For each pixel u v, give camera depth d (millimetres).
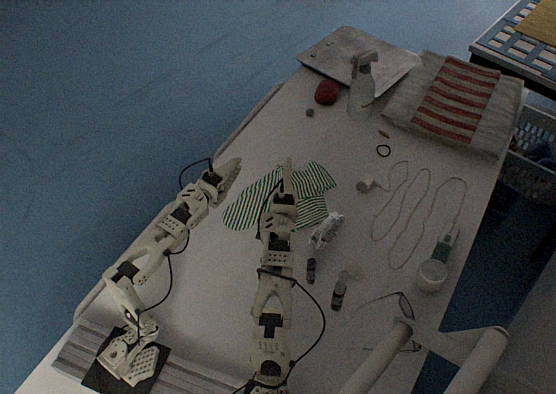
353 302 1095
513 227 2263
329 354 1021
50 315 2032
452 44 3189
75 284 2125
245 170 1346
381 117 1468
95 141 2681
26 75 3089
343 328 1057
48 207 2398
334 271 1146
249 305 1096
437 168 1337
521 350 1077
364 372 686
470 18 3393
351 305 1091
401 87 1509
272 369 827
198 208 892
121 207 2388
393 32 3280
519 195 2230
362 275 1124
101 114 2820
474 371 557
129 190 2454
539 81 1601
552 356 701
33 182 2504
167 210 1324
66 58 3189
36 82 3038
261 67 3053
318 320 1070
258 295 786
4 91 2994
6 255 2225
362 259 1164
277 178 1317
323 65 1579
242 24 3370
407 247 1181
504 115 1420
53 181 2505
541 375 689
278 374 839
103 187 2471
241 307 1094
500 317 1983
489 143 1349
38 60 3189
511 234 2239
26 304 2065
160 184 2474
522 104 1500
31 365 1895
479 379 554
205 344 1041
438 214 1240
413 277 1130
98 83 3004
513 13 1831
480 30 3296
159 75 3032
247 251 1185
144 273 816
